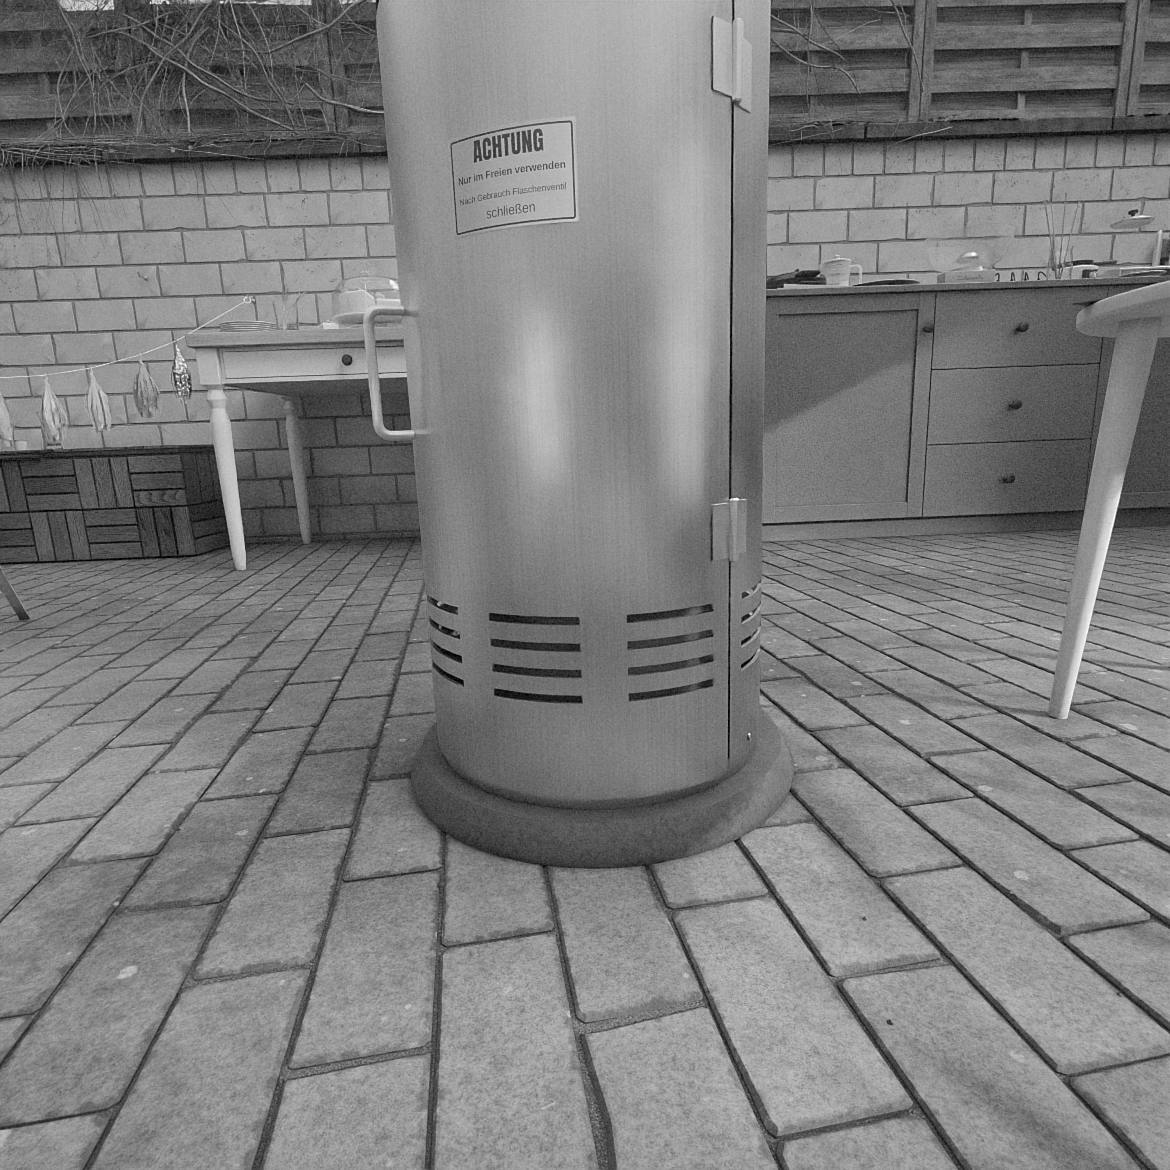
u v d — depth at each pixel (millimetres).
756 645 740
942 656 1182
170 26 2725
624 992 490
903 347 2370
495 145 551
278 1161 383
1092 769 779
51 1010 494
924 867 618
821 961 514
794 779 783
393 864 650
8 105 2740
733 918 561
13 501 2612
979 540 2370
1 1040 470
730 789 689
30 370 2857
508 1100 413
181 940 560
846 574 1892
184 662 1316
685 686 701
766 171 660
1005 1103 400
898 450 2441
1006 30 2788
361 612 1664
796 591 1709
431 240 604
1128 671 1080
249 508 3000
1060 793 731
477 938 550
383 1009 484
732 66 569
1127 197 2845
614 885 608
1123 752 816
